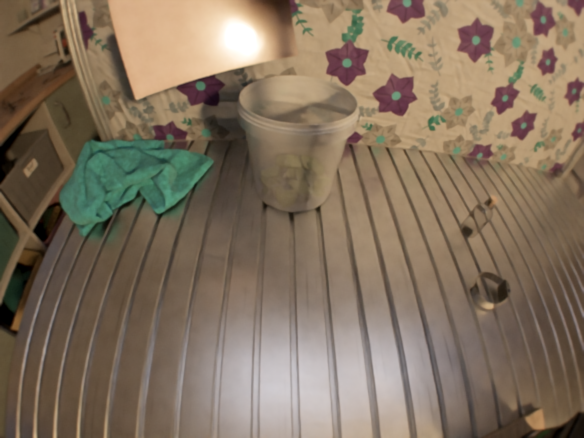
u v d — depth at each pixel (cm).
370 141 62.8
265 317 34.3
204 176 51.7
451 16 37.8
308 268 40.0
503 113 54.4
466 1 34.6
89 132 104.4
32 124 75.4
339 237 44.3
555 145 60.7
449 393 27.9
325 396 28.0
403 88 51.5
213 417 25.7
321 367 30.4
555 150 62.3
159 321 32.0
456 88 50.5
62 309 29.9
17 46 65.5
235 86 50.3
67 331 27.9
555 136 58.0
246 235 43.0
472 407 26.5
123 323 31.0
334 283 38.6
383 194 52.2
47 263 34.3
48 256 35.2
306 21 40.6
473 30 39.3
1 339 44.9
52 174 85.8
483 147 63.6
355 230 45.5
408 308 36.4
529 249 45.5
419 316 35.6
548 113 52.2
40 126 77.4
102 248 39.2
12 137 75.2
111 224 42.2
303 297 36.8
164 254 39.1
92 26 34.0
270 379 28.9
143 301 33.5
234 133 59.5
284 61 46.8
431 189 54.8
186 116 54.7
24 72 79.8
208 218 45.7
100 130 51.2
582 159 69.0
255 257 40.5
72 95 86.0
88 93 43.1
